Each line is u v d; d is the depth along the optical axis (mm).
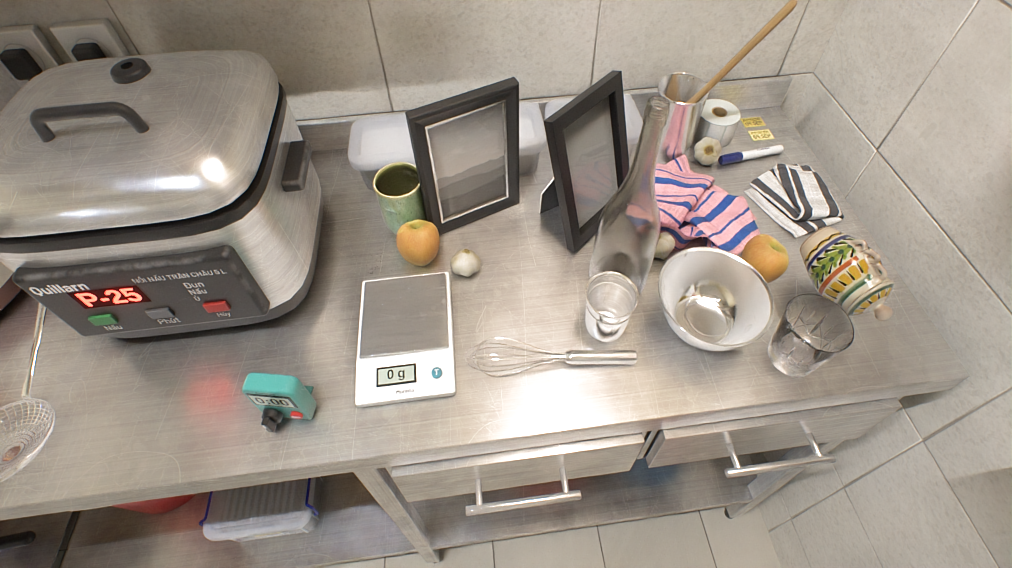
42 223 536
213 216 571
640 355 703
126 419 661
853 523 1017
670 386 675
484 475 699
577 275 786
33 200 527
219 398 676
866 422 737
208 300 645
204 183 545
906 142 808
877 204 878
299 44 837
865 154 894
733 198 838
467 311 750
